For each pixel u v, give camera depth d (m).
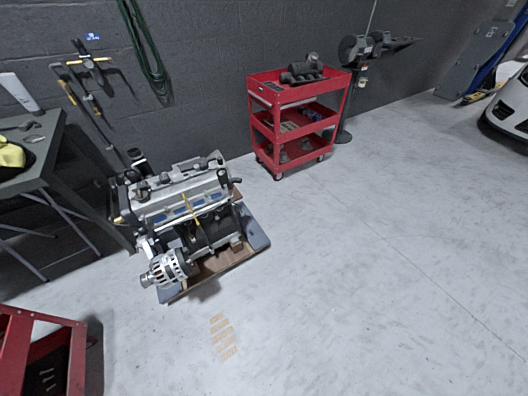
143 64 1.285
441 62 3.262
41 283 1.294
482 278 1.279
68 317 1.156
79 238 1.529
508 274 1.294
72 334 0.901
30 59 1.046
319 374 0.971
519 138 2.064
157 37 1.253
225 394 0.927
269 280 1.288
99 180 1.613
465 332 1.080
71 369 0.822
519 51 4.874
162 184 0.858
